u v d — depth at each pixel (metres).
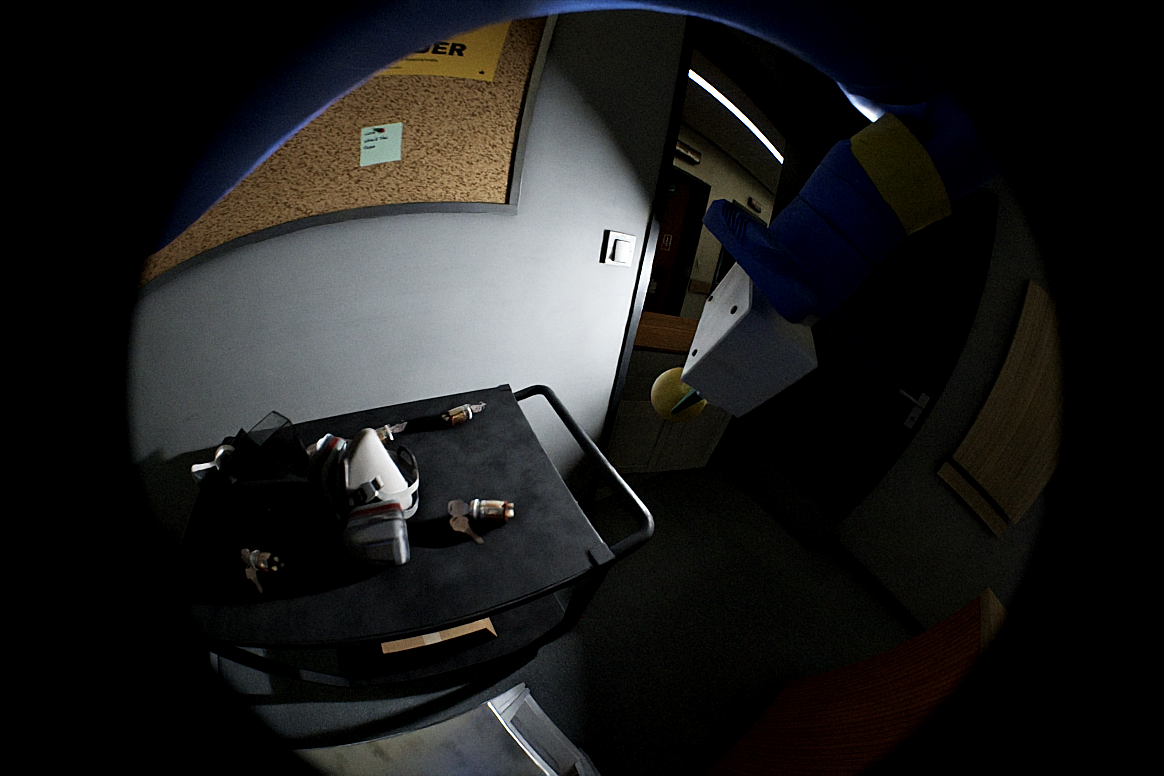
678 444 1.450
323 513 0.244
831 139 0.670
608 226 0.587
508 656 0.629
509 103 0.307
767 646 0.680
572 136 0.414
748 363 0.159
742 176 2.384
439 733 0.110
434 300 0.478
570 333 0.707
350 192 0.262
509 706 0.221
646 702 0.529
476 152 0.345
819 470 1.082
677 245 3.031
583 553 0.314
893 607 0.624
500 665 0.593
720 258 2.949
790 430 1.221
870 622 0.626
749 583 0.963
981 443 0.350
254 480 0.213
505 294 0.557
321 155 0.186
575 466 1.049
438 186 0.349
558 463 0.981
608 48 0.289
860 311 0.812
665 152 0.518
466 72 0.227
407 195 0.328
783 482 1.273
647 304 3.717
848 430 0.938
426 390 0.568
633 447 1.394
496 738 0.127
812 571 0.983
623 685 0.588
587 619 0.807
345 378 0.435
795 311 0.104
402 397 0.540
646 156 0.513
